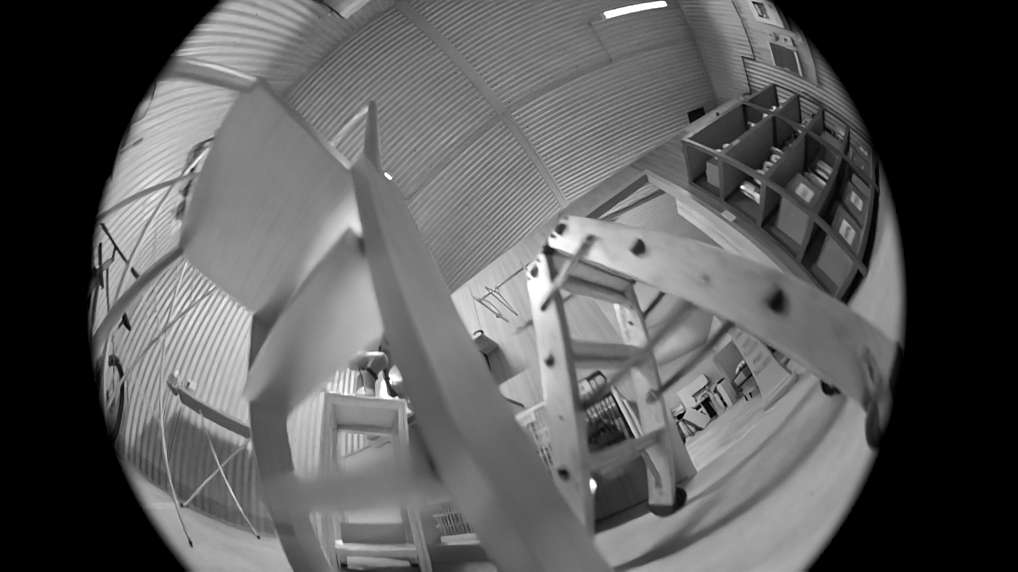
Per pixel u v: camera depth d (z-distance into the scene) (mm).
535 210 3928
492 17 1733
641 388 717
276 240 228
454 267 3887
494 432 106
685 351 9687
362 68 1824
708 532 221
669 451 569
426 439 91
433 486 79
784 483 146
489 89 2550
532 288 679
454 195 3271
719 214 1351
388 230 154
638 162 2110
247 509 823
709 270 280
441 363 109
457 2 1507
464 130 2816
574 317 1765
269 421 235
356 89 1955
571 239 566
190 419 794
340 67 1688
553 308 590
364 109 498
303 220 228
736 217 1241
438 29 1807
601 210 2176
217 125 794
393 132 2477
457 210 3418
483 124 2869
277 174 181
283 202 204
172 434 532
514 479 90
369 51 1707
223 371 1357
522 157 3350
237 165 149
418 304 127
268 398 219
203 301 1378
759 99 957
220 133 111
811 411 251
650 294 6152
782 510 93
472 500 76
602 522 894
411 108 2389
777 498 130
